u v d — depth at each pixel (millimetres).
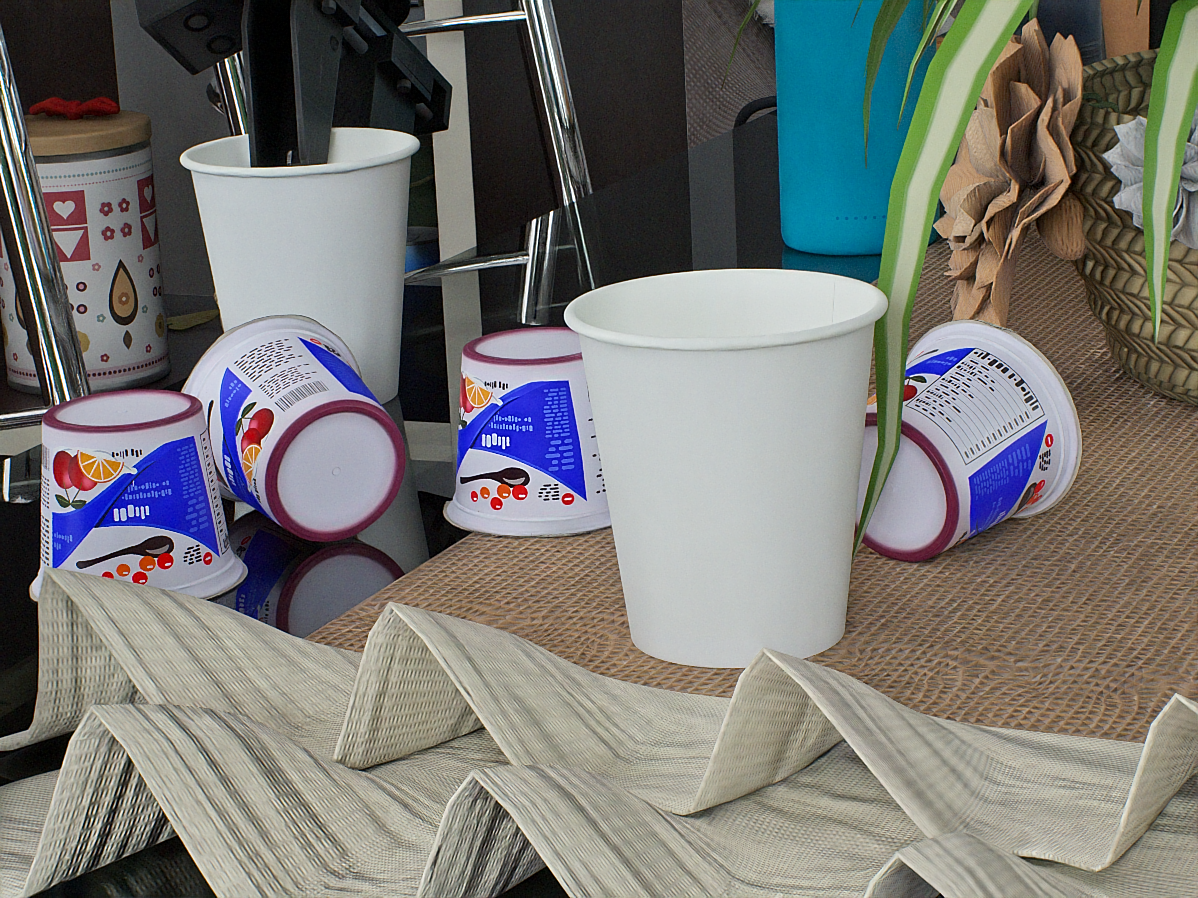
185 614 814
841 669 840
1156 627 861
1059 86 1059
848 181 1366
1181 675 822
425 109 1263
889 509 927
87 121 2084
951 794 728
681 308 888
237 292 1135
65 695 804
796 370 815
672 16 2142
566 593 917
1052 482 945
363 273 1130
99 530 922
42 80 2253
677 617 844
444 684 781
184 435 928
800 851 718
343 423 970
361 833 733
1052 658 840
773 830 729
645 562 845
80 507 923
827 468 832
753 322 889
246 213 1117
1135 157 1017
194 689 796
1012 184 1060
